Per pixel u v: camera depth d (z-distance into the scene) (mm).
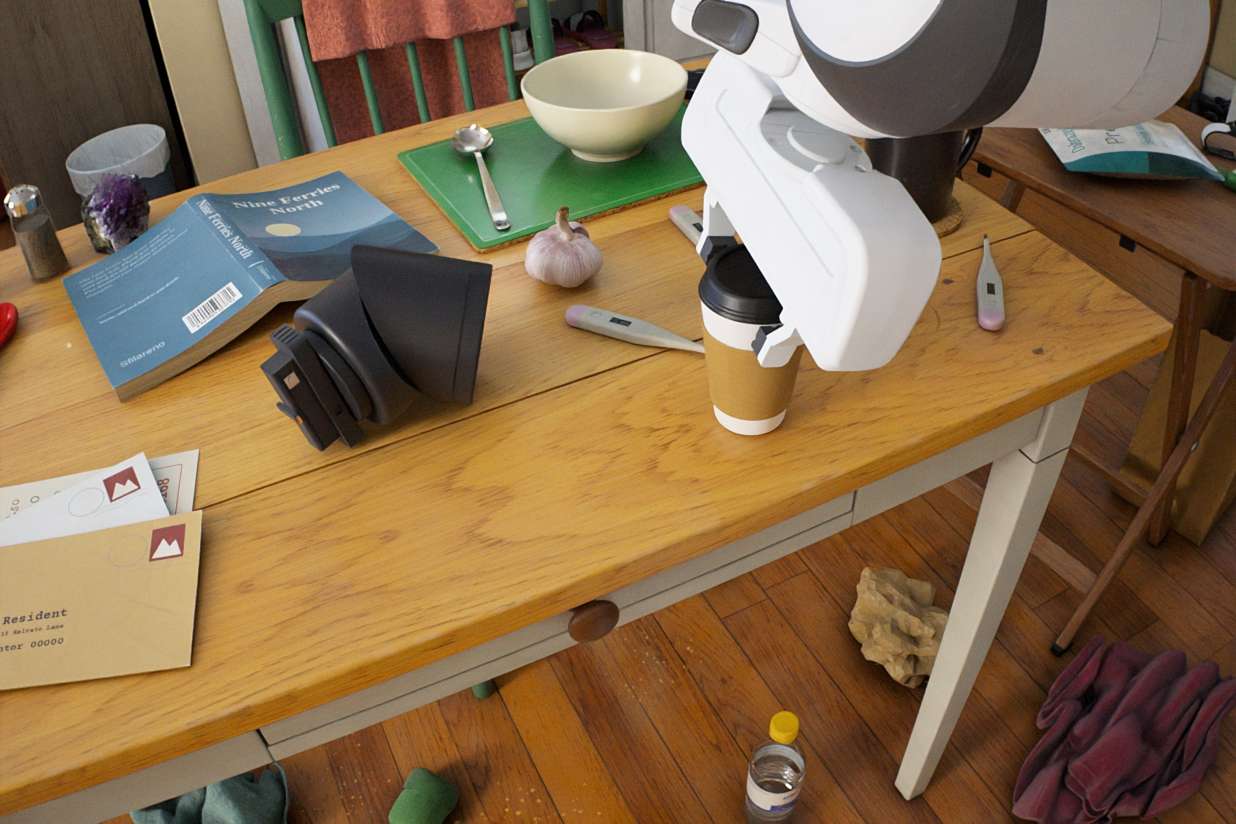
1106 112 320
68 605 506
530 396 636
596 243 774
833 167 464
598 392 633
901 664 1263
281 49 2038
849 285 424
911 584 1336
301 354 547
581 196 822
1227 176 972
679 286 722
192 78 1971
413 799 1138
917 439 586
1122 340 650
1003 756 1191
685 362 653
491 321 700
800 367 643
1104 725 1145
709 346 558
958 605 920
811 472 568
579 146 840
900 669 1262
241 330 687
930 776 1132
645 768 1219
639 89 910
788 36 409
